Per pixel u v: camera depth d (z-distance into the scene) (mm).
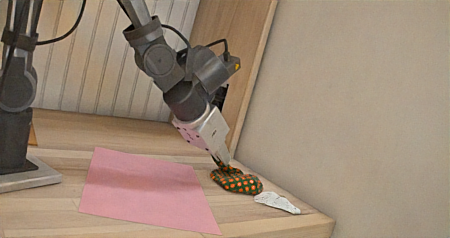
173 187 712
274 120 927
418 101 669
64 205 528
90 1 957
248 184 778
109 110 1086
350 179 761
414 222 653
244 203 735
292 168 874
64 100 996
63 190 571
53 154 695
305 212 774
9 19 492
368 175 732
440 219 618
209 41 1097
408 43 691
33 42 494
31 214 476
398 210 679
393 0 718
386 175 704
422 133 659
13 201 491
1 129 514
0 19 835
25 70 505
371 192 724
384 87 723
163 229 550
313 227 724
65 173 632
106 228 505
